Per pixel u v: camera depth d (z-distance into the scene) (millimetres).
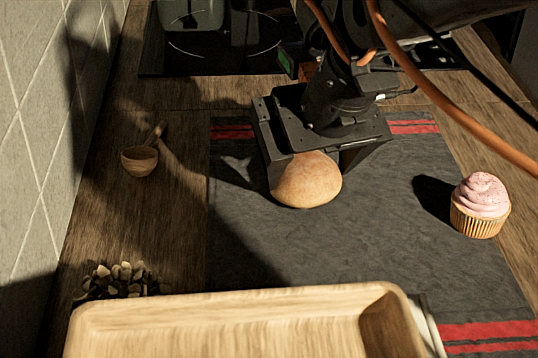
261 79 941
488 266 630
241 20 1099
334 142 605
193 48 1010
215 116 857
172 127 834
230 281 610
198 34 1052
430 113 869
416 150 790
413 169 758
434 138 812
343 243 654
